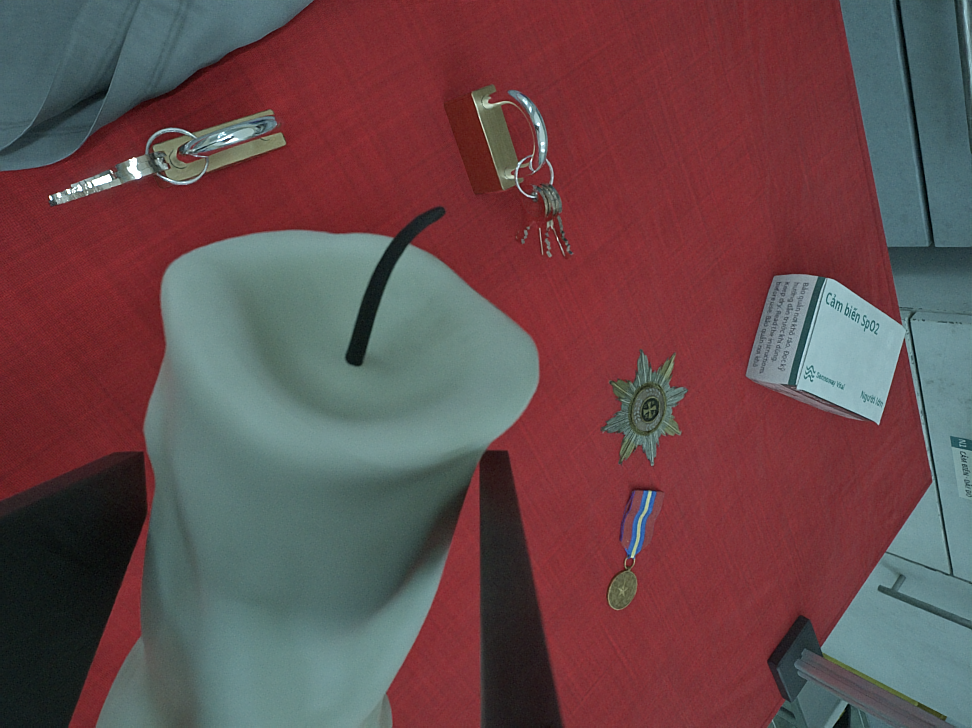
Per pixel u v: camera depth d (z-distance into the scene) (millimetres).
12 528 72
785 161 510
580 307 413
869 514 680
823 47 516
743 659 583
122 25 242
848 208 571
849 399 532
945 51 651
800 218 533
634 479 466
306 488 65
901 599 1026
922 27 653
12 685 72
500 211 369
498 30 351
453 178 349
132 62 243
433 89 335
